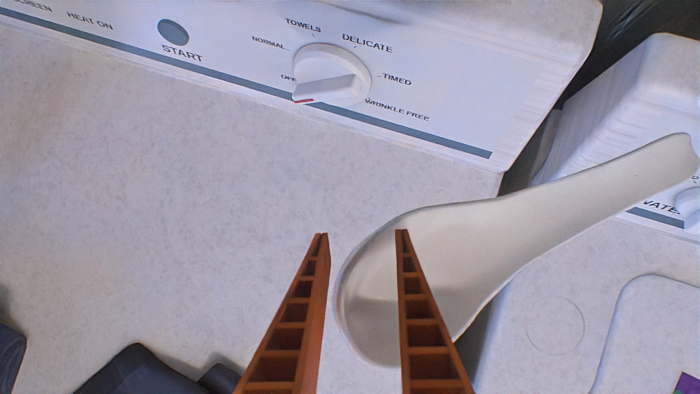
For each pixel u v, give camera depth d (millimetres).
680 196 374
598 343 449
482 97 368
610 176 174
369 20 336
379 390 459
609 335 446
